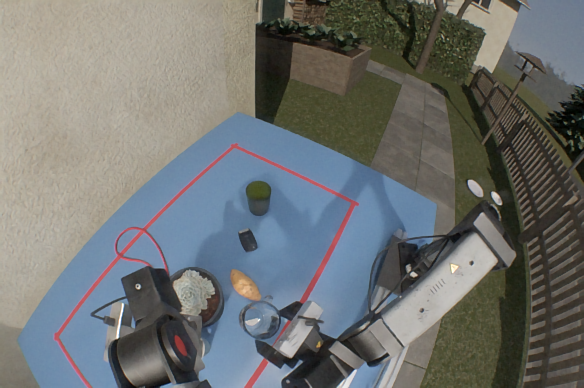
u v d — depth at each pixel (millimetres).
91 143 538
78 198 565
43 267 474
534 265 1258
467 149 2469
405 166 2038
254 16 856
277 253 665
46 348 348
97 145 563
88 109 473
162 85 686
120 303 233
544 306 904
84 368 362
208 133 986
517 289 1248
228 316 542
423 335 1104
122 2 359
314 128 2266
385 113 2669
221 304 444
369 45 5446
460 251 223
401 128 2478
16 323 343
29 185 370
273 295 588
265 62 3013
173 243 653
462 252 221
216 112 1046
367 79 3391
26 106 280
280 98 2618
